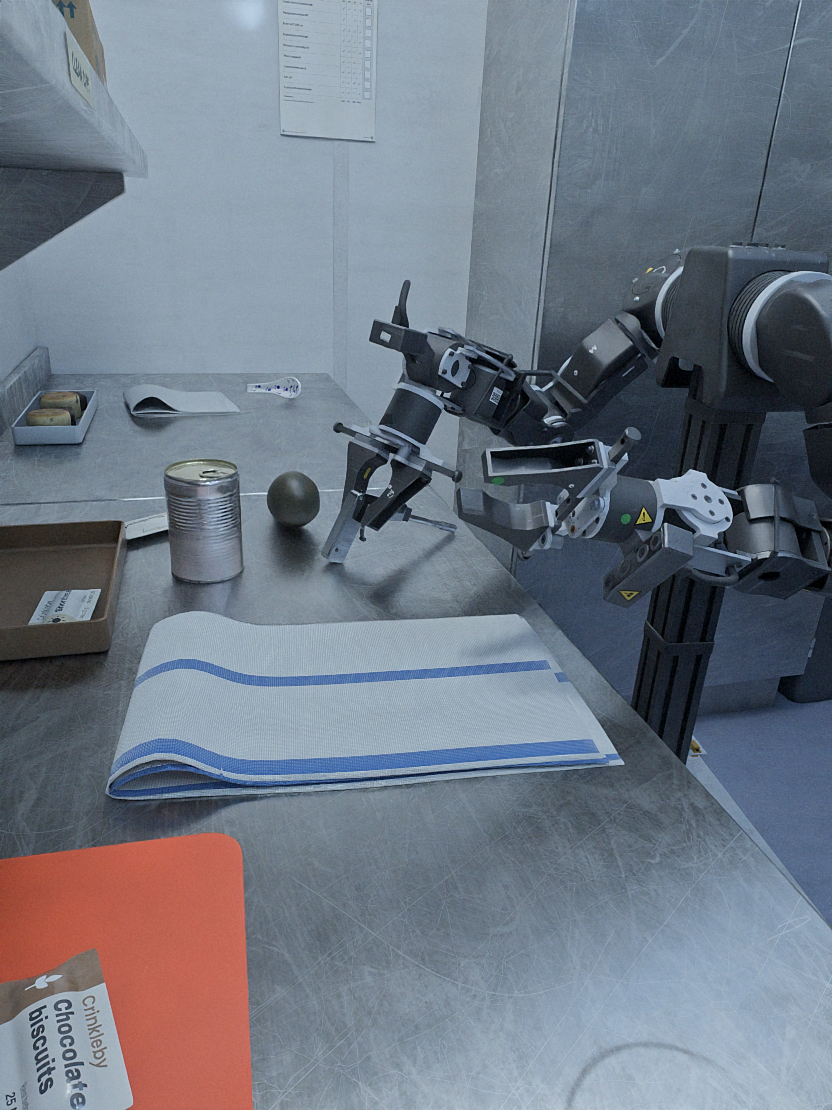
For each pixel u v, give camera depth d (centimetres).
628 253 152.3
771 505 66.0
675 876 45.5
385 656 65.8
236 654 63.8
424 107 173.3
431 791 51.3
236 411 147.4
